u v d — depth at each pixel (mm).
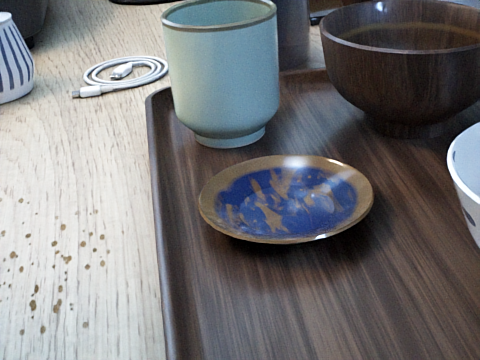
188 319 318
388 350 294
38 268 376
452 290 324
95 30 747
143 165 469
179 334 299
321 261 354
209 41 423
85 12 816
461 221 373
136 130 517
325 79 545
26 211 429
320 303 326
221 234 382
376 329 307
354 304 323
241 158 455
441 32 498
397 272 340
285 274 347
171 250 357
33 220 419
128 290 354
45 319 338
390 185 411
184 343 299
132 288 355
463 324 303
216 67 430
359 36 503
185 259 362
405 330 304
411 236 365
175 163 455
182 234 382
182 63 438
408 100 422
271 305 327
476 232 292
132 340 321
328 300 327
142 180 451
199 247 373
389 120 452
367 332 306
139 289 354
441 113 432
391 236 367
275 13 440
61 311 343
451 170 296
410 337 300
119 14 793
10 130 538
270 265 354
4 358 315
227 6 479
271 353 300
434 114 432
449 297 320
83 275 368
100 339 323
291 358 296
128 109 552
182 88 448
